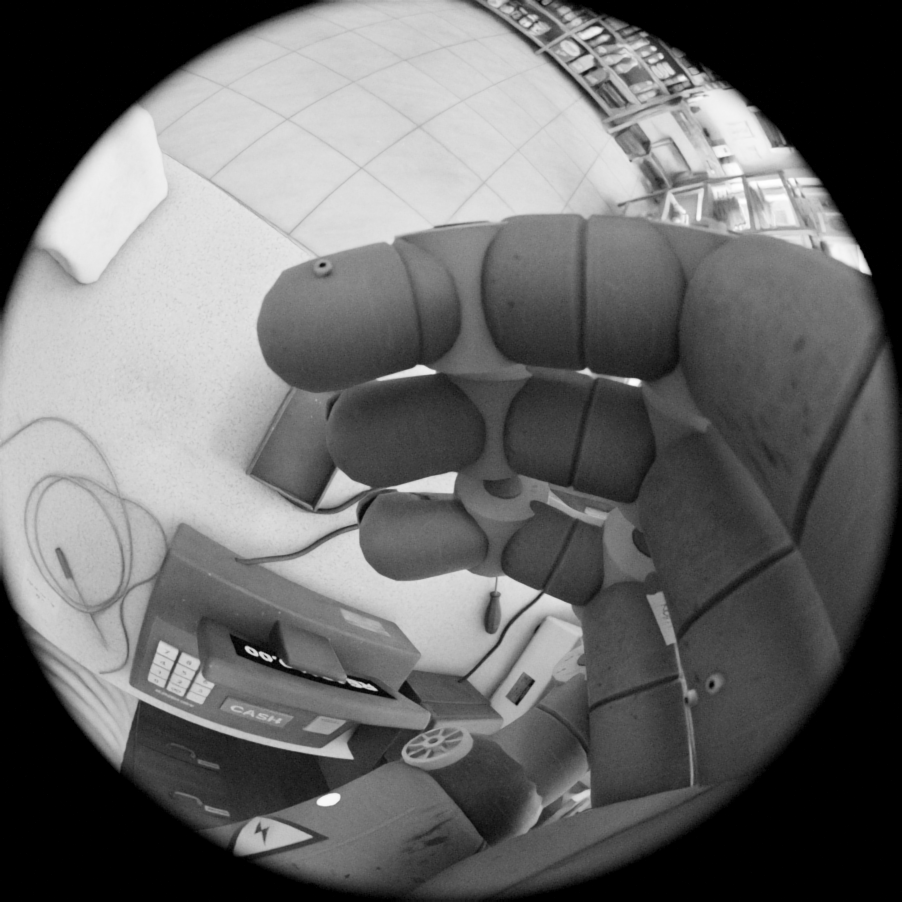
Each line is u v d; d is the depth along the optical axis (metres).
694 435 0.051
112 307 0.234
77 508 0.231
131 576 0.270
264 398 0.341
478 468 0.083
